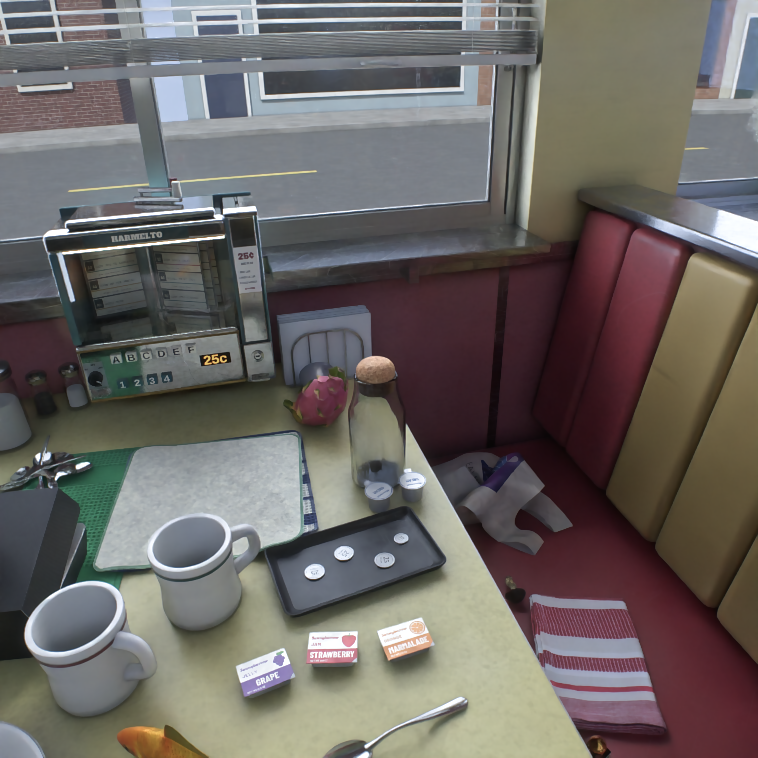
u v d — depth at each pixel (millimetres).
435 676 588
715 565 894
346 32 963
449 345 1290
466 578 698
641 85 1129
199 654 615
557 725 539
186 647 623
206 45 922
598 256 1167
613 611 975
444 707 553
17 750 507
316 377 1026
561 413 1293
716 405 898
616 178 1208
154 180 1046
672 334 981
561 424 1293
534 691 570
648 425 1036
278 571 709
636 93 1134
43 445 893
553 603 997
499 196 1228
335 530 761
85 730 543
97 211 911
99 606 589
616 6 1048
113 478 876
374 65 996
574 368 1247
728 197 1369
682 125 1190
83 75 895
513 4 1016
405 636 613
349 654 596
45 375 1013
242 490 839
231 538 639
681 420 963
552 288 1290
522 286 1269
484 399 1382
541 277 1270
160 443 958
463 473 1225
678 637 944
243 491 838
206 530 672
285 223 1141
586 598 1001
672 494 995
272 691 577
